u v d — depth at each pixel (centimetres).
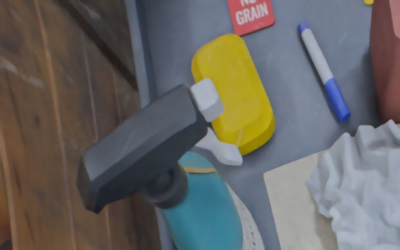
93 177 24.5
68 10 99.0
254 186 54.2
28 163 73.0
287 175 54.4
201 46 57.9
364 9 59.0
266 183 54.2
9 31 78.9
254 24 58.2
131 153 24.6
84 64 99.7
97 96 102.5
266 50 57.8
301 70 57.3
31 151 74.5
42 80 82.7
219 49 52.2
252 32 58.2
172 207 31.3
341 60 57.6
